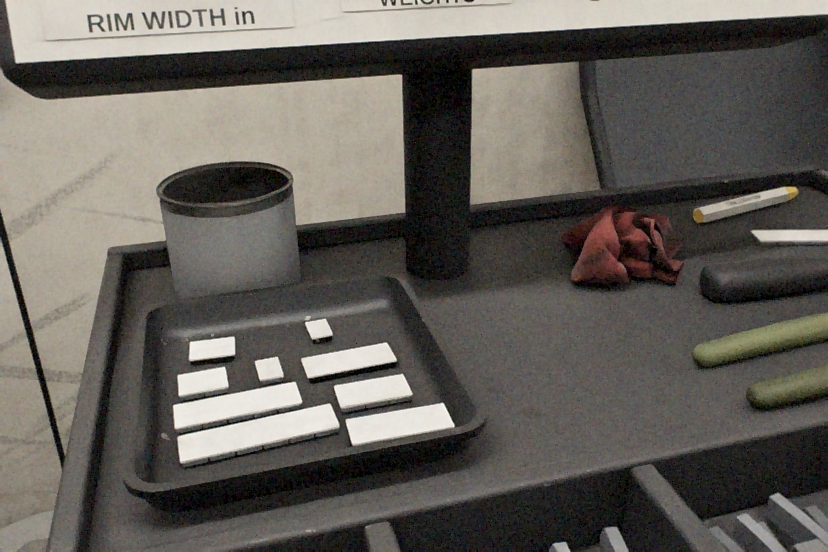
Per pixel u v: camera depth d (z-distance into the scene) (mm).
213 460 339
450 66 424
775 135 1177
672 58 1145
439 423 355
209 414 365
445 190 482
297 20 370
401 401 377
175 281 473
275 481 316
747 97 1175
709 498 346
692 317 459
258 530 290
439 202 486
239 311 448
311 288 457
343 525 294
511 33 399
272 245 458
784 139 1179
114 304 455
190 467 338
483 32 394
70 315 1142
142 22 352
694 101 1153
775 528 343
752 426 343
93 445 336
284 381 398
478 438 358
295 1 369
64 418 1209
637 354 422
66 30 344
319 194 1170
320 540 293
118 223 1104
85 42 347
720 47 465
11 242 1074
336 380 398
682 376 402
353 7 375
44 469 1237
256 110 1091
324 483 331
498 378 403
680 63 1149
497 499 310
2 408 1174
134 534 306
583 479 318
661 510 301
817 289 489
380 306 467
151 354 405
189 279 459
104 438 362
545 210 602
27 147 1028
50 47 343
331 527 293
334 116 1126
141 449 327
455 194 486
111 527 310
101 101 1029
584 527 331
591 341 435
